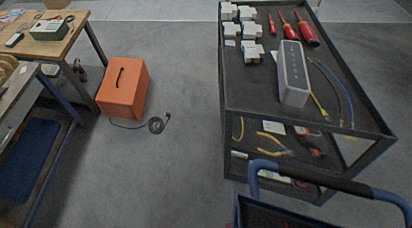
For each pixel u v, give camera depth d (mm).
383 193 471
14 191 1245
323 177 506
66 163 1473
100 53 1755
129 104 1422
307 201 983
